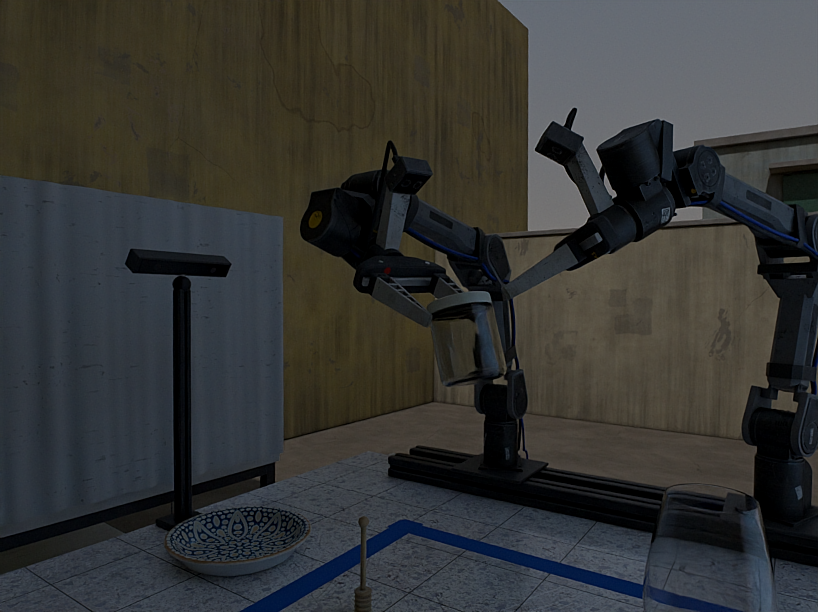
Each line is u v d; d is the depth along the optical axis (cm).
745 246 487.5
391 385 609.5
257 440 171.9
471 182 744.7
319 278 519.3
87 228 131.3
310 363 511.3
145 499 146.4
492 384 107.5
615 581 71.4
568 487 96.3
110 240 136.3
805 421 77.2
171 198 398.4
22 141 321.0
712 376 503.6
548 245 592.6
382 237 71.8
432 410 625.0
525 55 878.9
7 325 118.8
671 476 389.3
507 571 74.3
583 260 65.2
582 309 572.3
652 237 532.4
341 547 81.4
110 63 361.3
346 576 72.8
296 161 494.3
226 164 435.5
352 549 80.7
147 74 382.0
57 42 334.9
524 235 605.7
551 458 435.1
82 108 347.8
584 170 64.9
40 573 72.0
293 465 413.7
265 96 465.3
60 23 335.9
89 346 132.0
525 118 880.6
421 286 72.8
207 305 158.7
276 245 176.8
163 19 390.5
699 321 509.5
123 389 139.5
